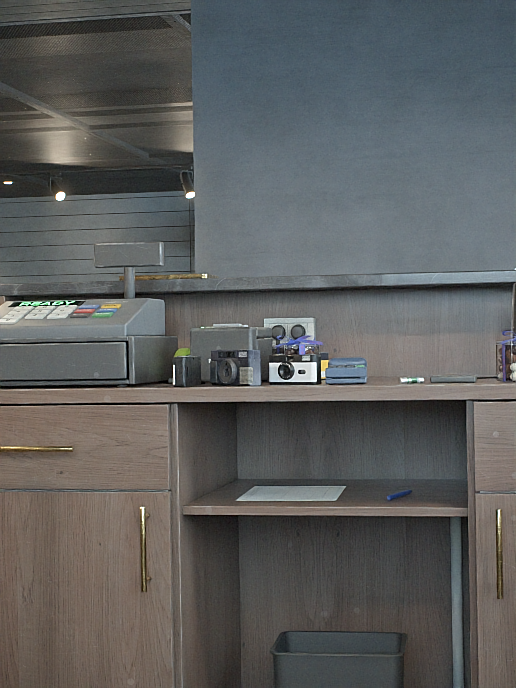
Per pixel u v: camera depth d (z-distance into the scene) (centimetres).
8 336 284.1
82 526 274.4
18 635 277.2
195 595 284.3
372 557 321.2
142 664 272.1
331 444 323.0
